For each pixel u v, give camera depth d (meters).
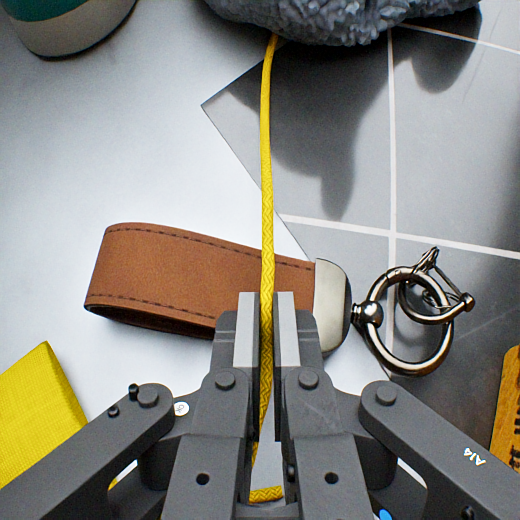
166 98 0.216
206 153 0.204
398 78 0.212
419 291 0.176
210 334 0.172
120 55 0.228
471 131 0.200
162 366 0.174
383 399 0.095
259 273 0.164
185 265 0.158
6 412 0.149
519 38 0.220
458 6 0.218
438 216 0.187
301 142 0.202
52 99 0.221
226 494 0.072
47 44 0.218
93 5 0.209
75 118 0.216
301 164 0.198
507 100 0.206
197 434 0.085
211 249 0.162
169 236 0.161
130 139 0.209
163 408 0.097
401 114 0.205
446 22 0.224
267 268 0.140
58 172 0.206
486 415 0.158
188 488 0.073
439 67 0.214
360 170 0.196
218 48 0.225
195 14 0.234
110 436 0.090
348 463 0.076
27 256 0.192
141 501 0.099
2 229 0.198
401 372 0.153
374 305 0.160
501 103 0.205
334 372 0.169
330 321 0.160
